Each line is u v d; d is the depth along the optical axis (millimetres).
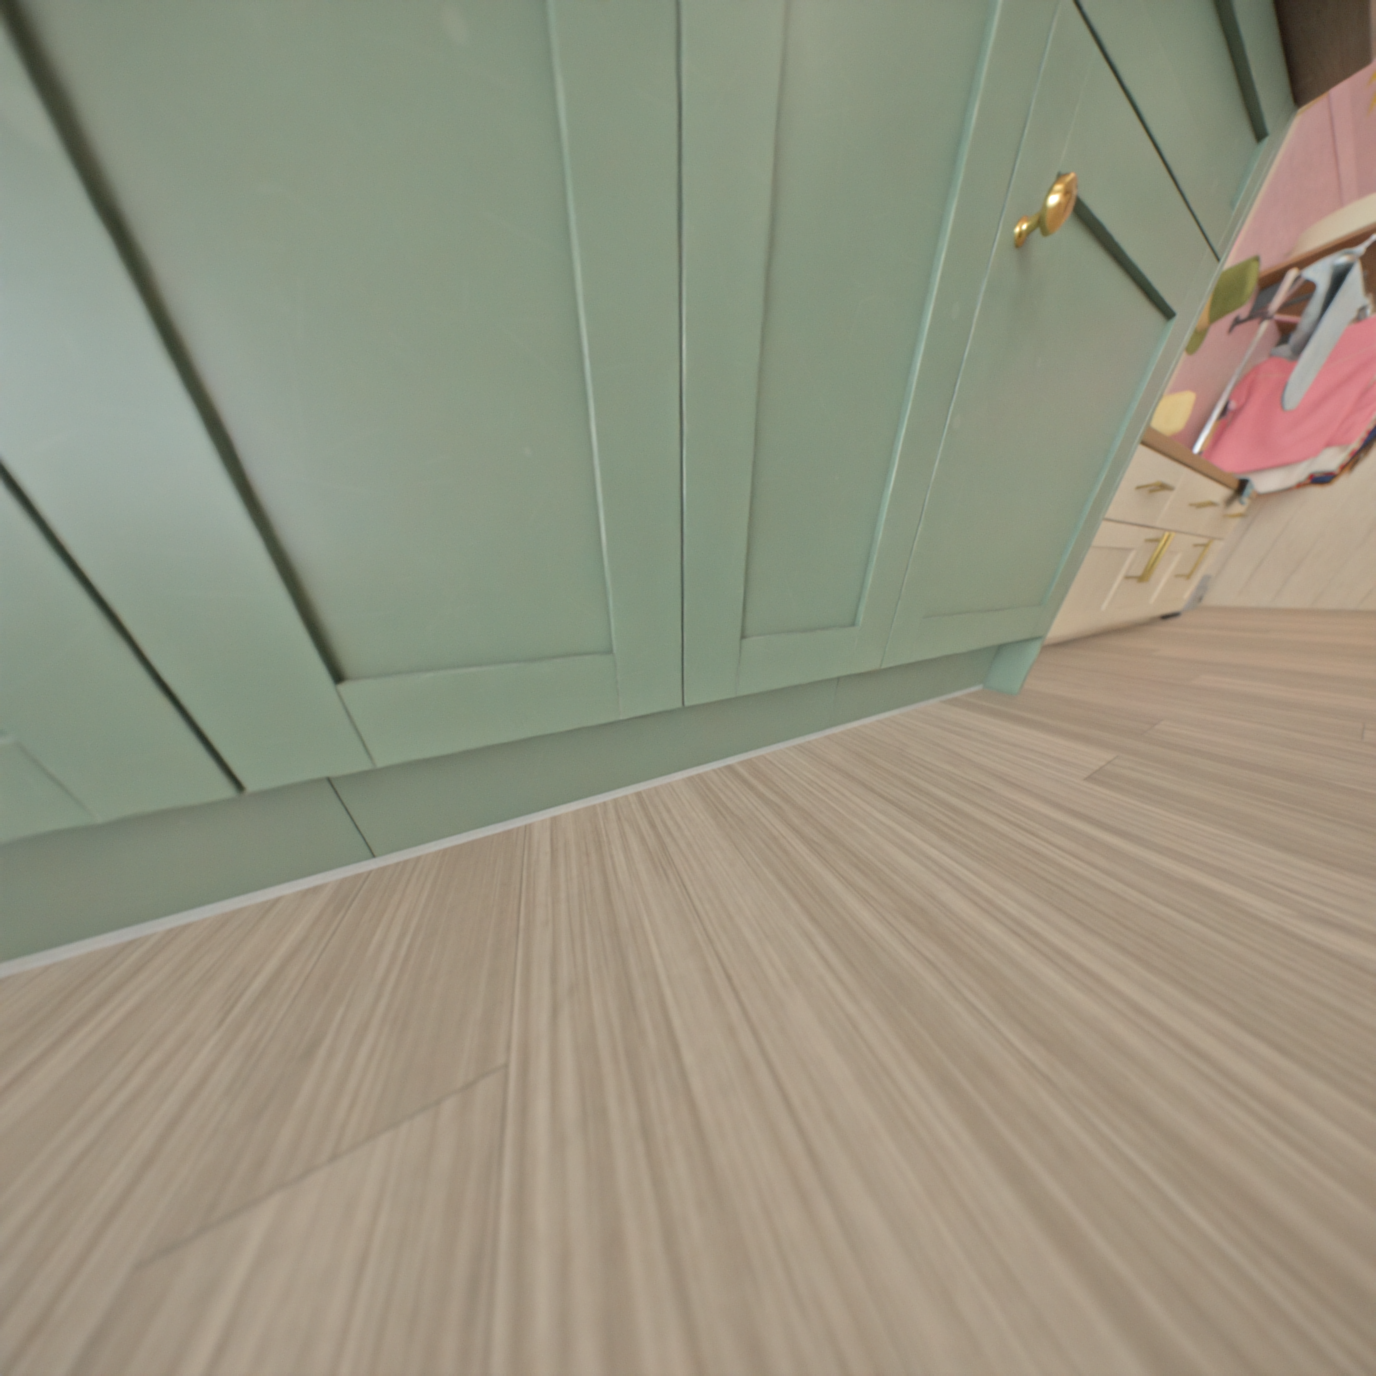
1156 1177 139
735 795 399
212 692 173
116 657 155
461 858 315
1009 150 248
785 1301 117
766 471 269
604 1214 134
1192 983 205
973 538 430
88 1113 163
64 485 132
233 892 265
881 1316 114
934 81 216
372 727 211
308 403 156
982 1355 108
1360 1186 135
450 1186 142
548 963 226
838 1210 134
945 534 389
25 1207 138
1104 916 247
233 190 128
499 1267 124
